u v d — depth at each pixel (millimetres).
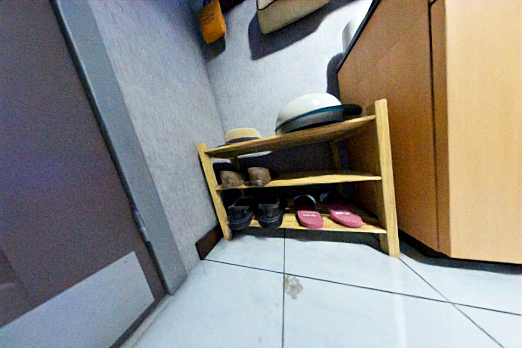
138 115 267
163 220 266
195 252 338
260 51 527
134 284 209
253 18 510
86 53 202
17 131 141
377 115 235
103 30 237
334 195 504
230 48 562
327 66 466
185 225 325
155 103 311
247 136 386
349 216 319
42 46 169
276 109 554
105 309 175
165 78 356
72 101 184
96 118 210
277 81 530
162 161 299
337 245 334
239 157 661
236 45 552
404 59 223
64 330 144
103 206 193
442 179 205
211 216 430
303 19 460
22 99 148
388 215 262
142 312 212
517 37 152
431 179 219
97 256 178
